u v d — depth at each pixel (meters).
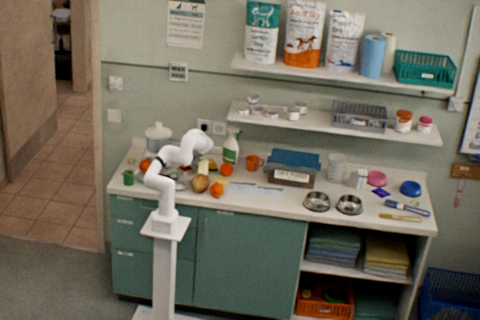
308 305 3.882
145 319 3.909
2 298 4.052
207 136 3.581
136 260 3.810
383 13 3.358
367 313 3.736
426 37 3.358
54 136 6.137
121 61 3.840
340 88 3.606
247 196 3.534
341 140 3.748
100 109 4.004
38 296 4.086
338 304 3.706
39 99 5.674
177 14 3.627
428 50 3.388
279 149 3.719
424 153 3.662
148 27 3.704
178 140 3.995
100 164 4.189
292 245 3.518
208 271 3.728
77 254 4.501
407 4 3.304
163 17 3.656
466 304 3.975
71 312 3.962
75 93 7.087
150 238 3.712
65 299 4.070
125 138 4.074
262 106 3.627
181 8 3.605
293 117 3.534
